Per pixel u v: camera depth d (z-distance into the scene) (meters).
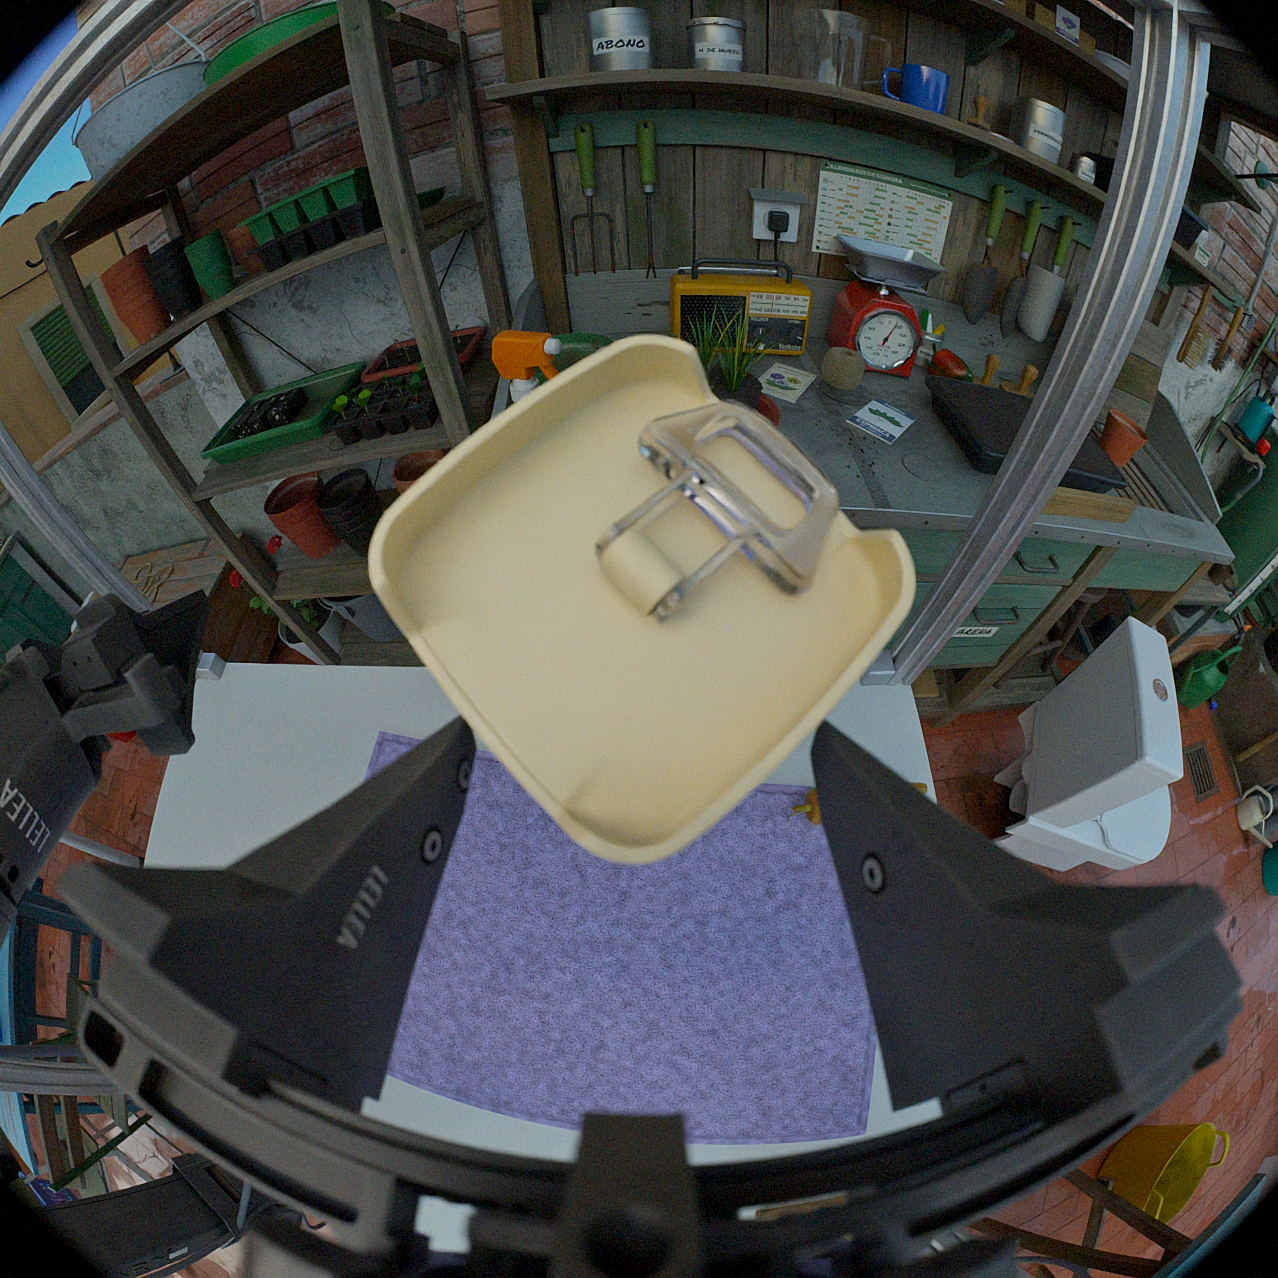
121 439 0.902
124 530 1.241
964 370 0.700
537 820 0.393
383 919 0.064
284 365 0.874
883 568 0.097
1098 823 0.740
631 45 0.326
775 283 0.689
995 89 0.310
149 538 1.303
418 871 0.076
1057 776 0.730
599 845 0.074
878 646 0.082
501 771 0.419
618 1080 0.268
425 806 0.079
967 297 0.668
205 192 0.440
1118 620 1.096
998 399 0.618
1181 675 1.204
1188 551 0.539
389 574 0.090
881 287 0.671
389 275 0.745
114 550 1.326
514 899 0.355
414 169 0.563
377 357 0.822
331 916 0.052
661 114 0.485
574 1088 0.263
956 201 0.545
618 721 0.096
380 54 0.207
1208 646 1.129
